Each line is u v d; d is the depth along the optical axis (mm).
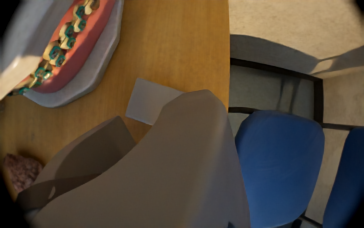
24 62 57
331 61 669
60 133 182
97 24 155
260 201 491
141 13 201
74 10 104
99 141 85
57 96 165
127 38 198
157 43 203
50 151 178
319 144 533
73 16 109
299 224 982
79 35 138
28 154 171
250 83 1022
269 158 497
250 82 1022
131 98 164
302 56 712
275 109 1044
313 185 529
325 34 452
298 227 979
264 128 496
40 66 104
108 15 169
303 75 1003
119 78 196
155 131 56
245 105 1013
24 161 152
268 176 496
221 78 213
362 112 642
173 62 205
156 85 167
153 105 166
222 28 215
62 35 107
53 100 164
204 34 211
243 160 484
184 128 51
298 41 572
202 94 86
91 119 189
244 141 488
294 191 513
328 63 707
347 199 344
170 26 205
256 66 981
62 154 65
